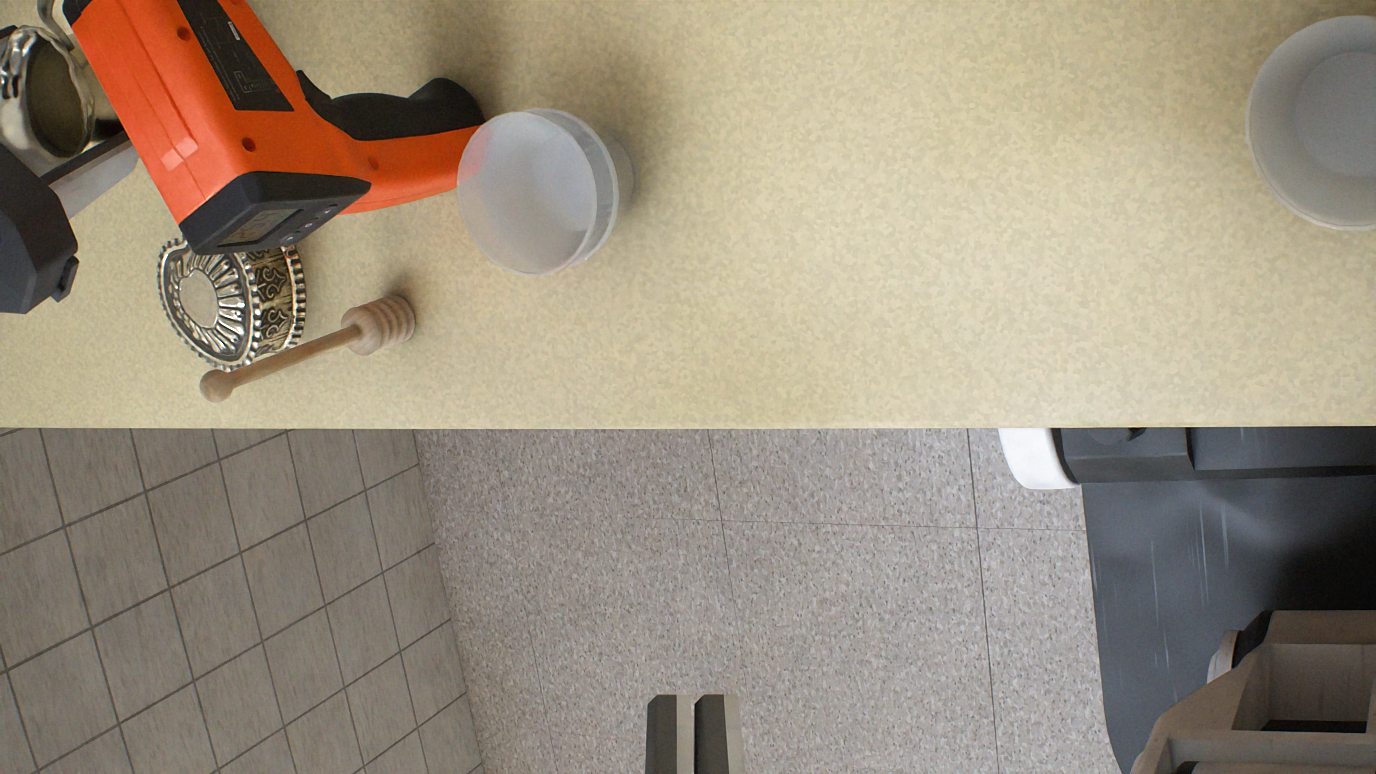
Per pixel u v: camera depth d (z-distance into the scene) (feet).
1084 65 1.447
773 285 1.682
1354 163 1.347
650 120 1.698
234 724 5.049
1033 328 1.550
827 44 1.570
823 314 1.663
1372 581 3.774
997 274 1.553
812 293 1.662
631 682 5.803
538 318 1.851
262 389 2.126
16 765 4.216
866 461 5.037
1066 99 1.465
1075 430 3.921
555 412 1.879
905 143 1.560
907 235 1.589
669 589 5.585
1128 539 4.080
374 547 5.750
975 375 1.596
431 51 1.816
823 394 1.691
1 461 4.217
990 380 1.590
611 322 1.801
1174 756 2.840
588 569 5.744
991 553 4.909
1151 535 4.044
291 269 2.010
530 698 6.088
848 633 5.263
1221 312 1.450
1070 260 1.511
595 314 1.809
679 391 1.782
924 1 1.506
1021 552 4.856
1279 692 3.303
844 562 5.189
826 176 1.614
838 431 5.056
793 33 1.585
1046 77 1.469
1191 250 1.447
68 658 4.417
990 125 1.511
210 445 4.992
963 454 4.859
